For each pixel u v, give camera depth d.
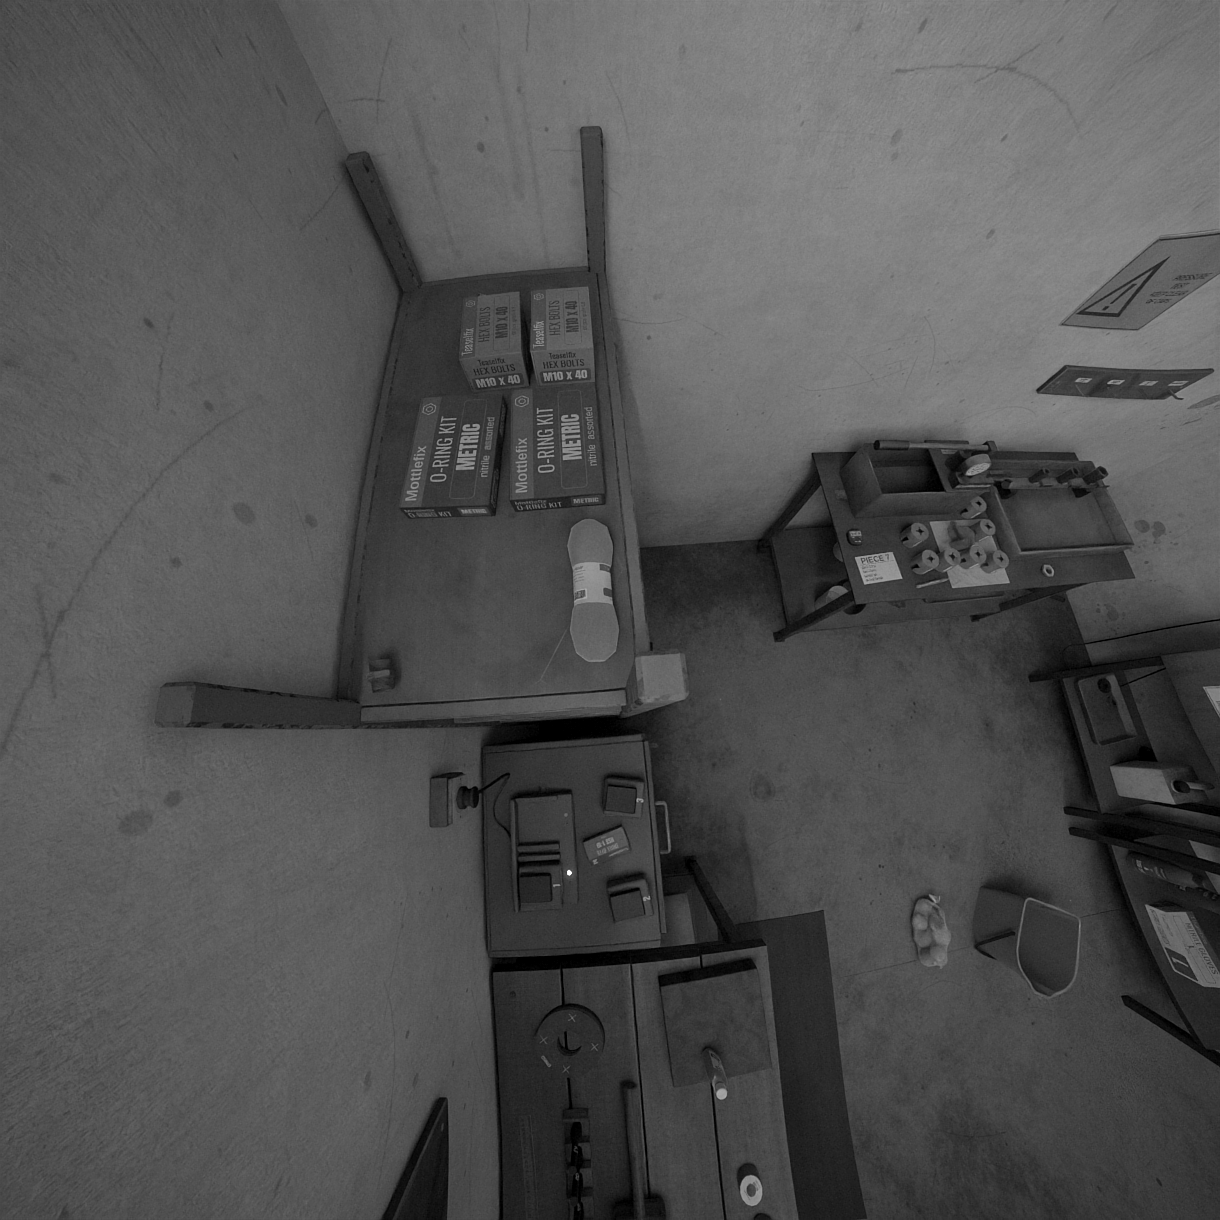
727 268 0.802
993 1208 1.299
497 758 1.043
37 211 0.213
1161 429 1.345
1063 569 1.311
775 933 1.628
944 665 1.995
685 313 0.906
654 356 1.023
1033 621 2.065
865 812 1.783
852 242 0.743
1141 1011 1.433
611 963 0.915
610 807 0.949
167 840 0.267
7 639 0.191
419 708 0.489
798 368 1.082
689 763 1.866
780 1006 1.531
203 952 0.277
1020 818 1.746
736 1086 0.812
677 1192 0.745
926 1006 1.506
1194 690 1.241
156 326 0.279
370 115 0.501
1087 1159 1.342
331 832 0.462
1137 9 0.467
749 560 2.184
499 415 0.587
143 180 0.265
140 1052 0.229
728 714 1.935
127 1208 0.226
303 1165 0.331
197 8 0.318
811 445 1.432
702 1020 0.825
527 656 0.508
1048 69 0.493
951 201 0.651
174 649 0.295
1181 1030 1.356
